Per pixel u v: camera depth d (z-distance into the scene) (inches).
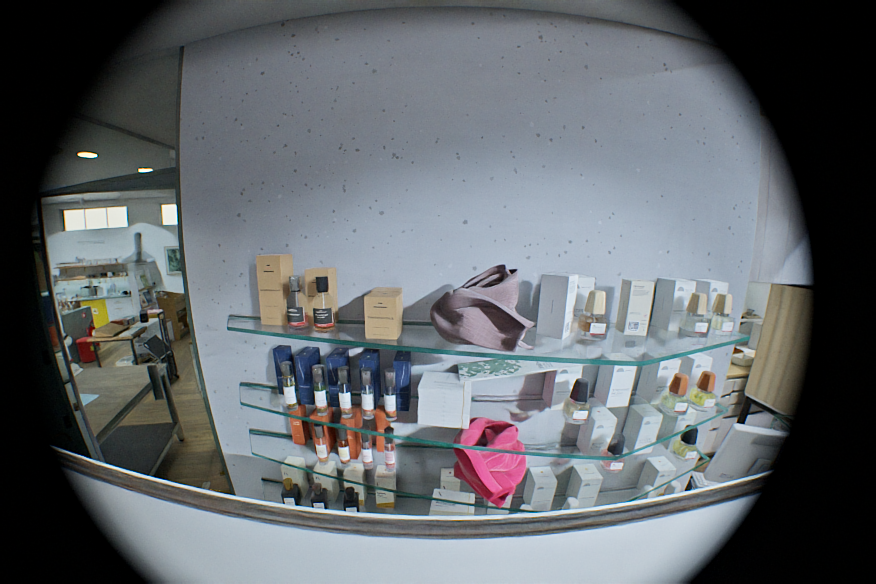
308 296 25.05
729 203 23.28
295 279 23.41
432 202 25.29
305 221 26.20
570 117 23.01
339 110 24.01
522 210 24.97
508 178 24.49
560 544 14.75
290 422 28.86
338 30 22.42
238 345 29.18
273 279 24.72
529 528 13.47
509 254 25.82
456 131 23.92
